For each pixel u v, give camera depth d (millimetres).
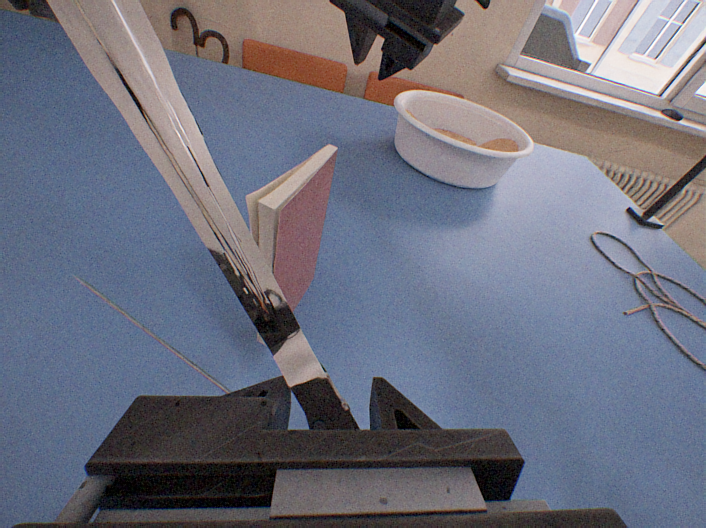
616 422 341
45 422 233
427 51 245
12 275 308
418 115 784
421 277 436
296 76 1366
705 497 303
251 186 499
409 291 412
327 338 337
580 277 522
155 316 311
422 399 312
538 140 1616
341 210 506
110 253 352
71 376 258
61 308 296
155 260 359
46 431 229
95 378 261
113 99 87
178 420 66
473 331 388
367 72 1430
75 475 216
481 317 408
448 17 253
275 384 106
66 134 489
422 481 60
